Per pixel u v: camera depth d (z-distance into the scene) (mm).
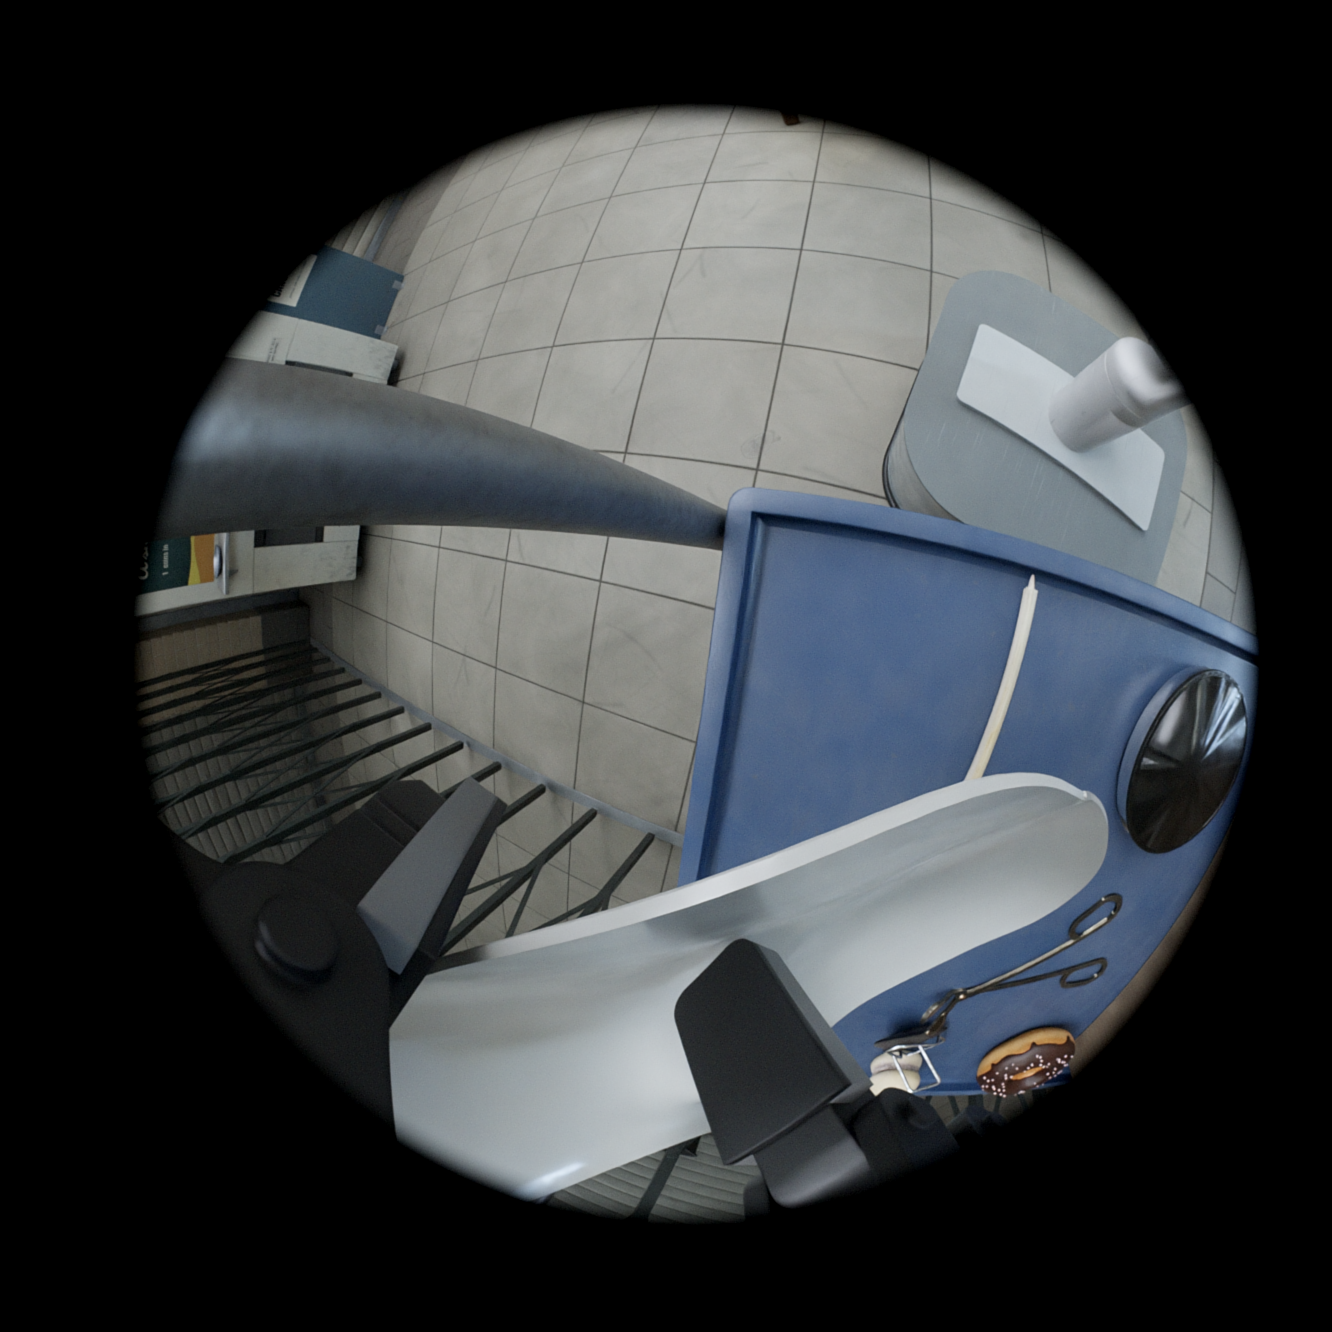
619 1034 70
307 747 934
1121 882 167
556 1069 61
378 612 1328
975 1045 226
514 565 1062
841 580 204
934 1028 208
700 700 967
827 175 547
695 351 798
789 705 226
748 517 198
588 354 875
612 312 829
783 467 804
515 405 969
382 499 51
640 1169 1190
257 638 1303
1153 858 155
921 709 203
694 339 793
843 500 182
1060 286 451
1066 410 326
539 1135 52
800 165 554
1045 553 153
